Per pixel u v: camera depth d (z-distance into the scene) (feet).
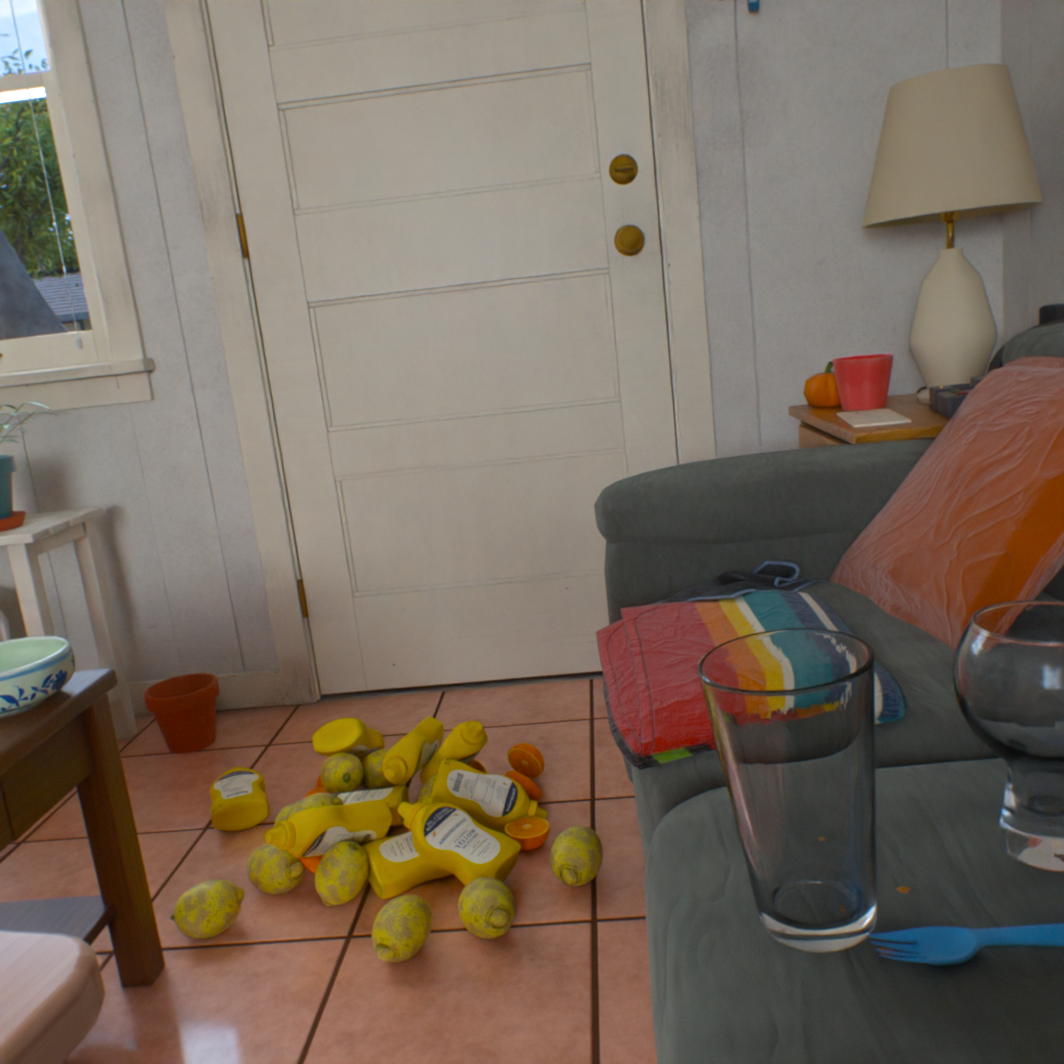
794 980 1.722
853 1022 1.608
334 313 6.819
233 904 4.484
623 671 3.311
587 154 6.507
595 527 7.056
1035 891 1.895
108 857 4.064
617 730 2.922
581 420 6.855
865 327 6.612
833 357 6.666
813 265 6.543
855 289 6.562
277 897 4.776
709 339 6.682
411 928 4.099
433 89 6.447
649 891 2.175
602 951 4.097
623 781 5.573
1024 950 1.734
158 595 7.292
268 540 7.097
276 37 6.448
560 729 6.385
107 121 6.574
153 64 6.480
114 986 4.224
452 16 6.365
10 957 0.776
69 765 3.795
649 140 6.431
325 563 7.178
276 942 4.420
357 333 6.841
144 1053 3.789
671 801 2.763
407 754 5.375
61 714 3.632
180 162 6.607
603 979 3.922
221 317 6.765
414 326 6.811
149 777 6.348
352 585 7.220
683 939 1.901
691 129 6.345
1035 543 3.054
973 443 3.509
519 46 6.348
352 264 6.703
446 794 5.064
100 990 0.769
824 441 5.679
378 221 6.633
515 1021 3.739
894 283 6.541
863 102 6.309
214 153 6.530
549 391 6.860
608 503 4.367
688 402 6.727
